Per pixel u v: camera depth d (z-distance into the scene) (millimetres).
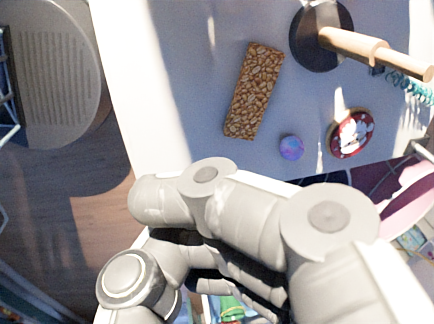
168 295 81
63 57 556
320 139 337
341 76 278
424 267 2542
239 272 79
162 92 249
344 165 387
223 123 289
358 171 755
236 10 210
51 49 533
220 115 281
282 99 284
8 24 457
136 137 276
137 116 260
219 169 75
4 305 1249
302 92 282
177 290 90
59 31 512
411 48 266
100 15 187
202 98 263
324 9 210
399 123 354
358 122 311
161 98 253
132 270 76
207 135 295
